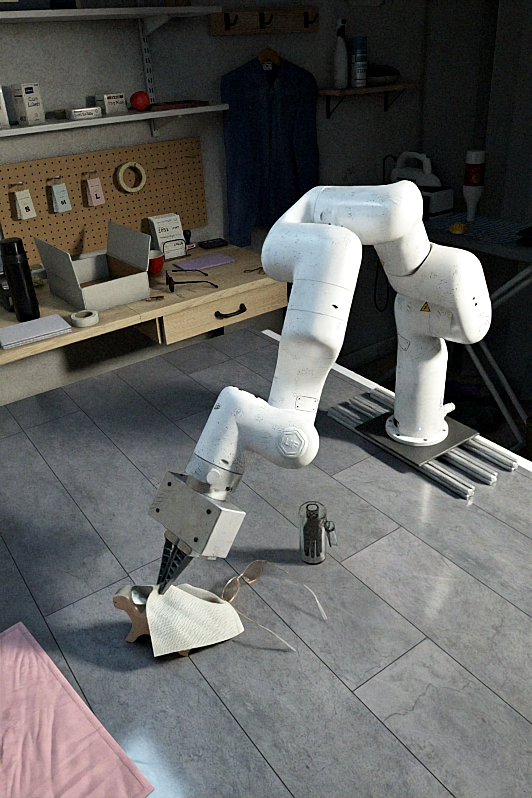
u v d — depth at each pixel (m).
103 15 1.854
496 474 1.160
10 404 1.534
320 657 0.854
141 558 1.041
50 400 1.541
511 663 0.828
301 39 2.512
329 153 2.812
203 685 0.825
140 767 0.731
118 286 1.924
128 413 1.466
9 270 1.786
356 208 0.889
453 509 1.109
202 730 0.769
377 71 2.653
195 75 2.306
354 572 0.990
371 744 0.742
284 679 0.827
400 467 1.227
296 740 0.751
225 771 0.722
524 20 2.373
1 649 0.888
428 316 1.112
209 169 2.484
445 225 2.592
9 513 1.162
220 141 2.468
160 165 2.335
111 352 2.524
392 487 1.173
